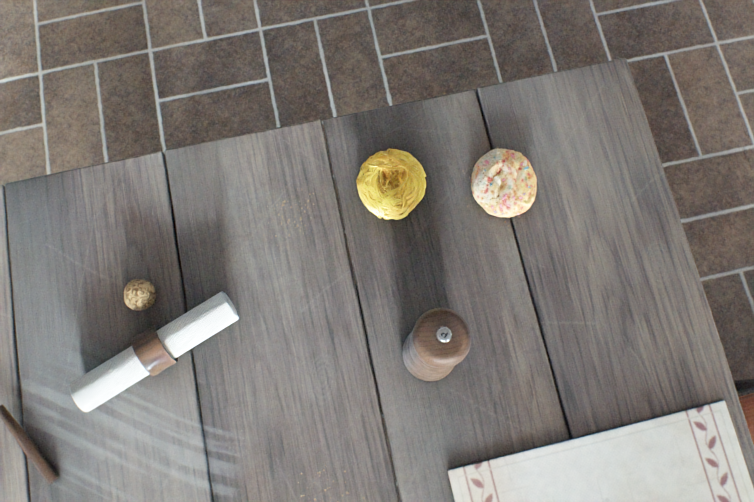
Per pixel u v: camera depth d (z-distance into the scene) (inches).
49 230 29.17
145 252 28.92
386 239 29.06
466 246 28.98
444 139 30.21
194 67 64.10
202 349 27.90
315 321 28.18
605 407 27.32
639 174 29.79
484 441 27.00
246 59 64.30
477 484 26.40
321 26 65.16
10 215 29.34
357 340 27.98
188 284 28.58
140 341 26.38
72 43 64.76
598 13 65.47
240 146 30.13
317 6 65.70
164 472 26.71
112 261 28.83
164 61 64.26
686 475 26.46
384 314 28.26
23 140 62.29
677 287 28.54
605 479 26.44
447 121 30.43
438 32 64.99
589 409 27.30
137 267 28.76
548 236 29.09
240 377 27.62
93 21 65.35
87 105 63.14
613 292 28.49
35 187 29.66
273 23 65.25
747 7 65.67
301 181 29.72
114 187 29.65
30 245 29.01
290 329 28.10
